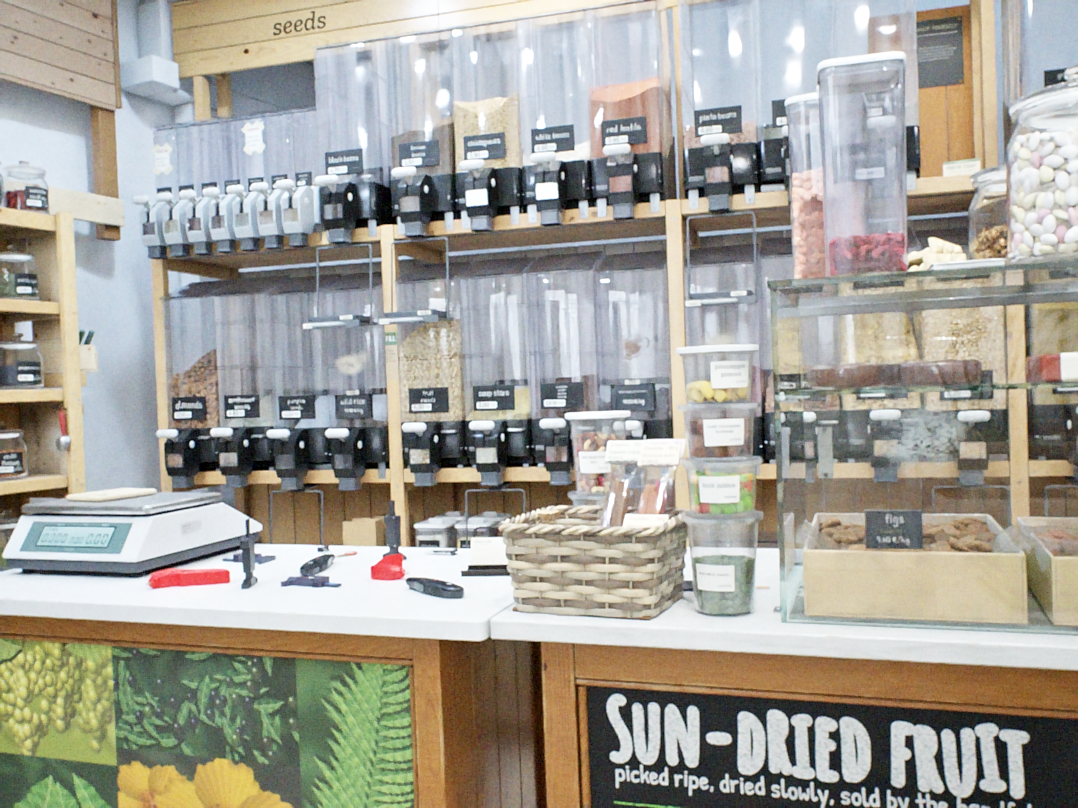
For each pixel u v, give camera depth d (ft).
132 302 11.601
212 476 10.651
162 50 11.592
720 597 4.435
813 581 4.301
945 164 8.807
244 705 5.224
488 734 5.434
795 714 4.350
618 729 4.625
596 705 4.657
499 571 5.609
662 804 4.565
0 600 5.526
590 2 10.253
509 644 5.780
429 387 9.801
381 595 5.208
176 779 5.389
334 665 5.031
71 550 6.098
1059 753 4.003
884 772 4.233
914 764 4.191
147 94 11.715
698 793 4.507
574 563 4.543
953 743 4.136
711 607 4.458
